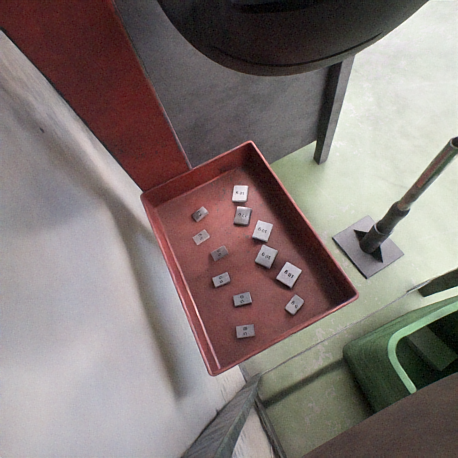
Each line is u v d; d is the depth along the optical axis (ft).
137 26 1.514
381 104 3.730
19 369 0.424
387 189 3.225
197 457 0.607
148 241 1.532
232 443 1.084
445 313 1.396
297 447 2.385
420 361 2.406
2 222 0.536
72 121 1.284
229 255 1.090
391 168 3.326
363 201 3.210
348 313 2.756
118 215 1.256
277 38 0.366
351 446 0.217
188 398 0.990
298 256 1.048
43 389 0.444
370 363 1.794
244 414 1.534
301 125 2.887
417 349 2.365
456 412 0.201
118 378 0.647
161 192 1.163
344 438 0.234
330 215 3.200
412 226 3.009
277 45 0.383
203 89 2.023
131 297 0.949
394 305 2.723
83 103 0.736
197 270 1.085
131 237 1.277
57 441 0.434
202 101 2.103
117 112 0.801
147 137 0.919
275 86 2.302
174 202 1.229
